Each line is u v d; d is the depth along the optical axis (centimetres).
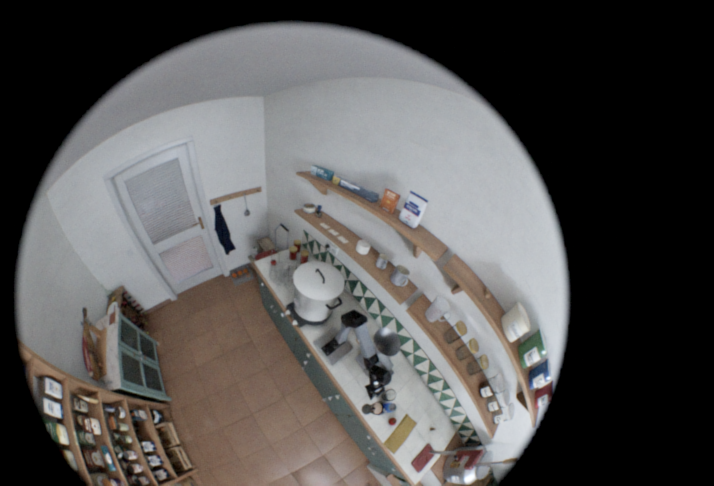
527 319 22.4
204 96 62.1
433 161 43.8
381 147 61.3
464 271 49.3
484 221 36.7
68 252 72.5
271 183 179.0
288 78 49.9
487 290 41.2
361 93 43.6
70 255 76.4
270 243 244.4
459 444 60.0
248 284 262.1
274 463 126.0
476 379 50.2
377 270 90.8
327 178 90.8
